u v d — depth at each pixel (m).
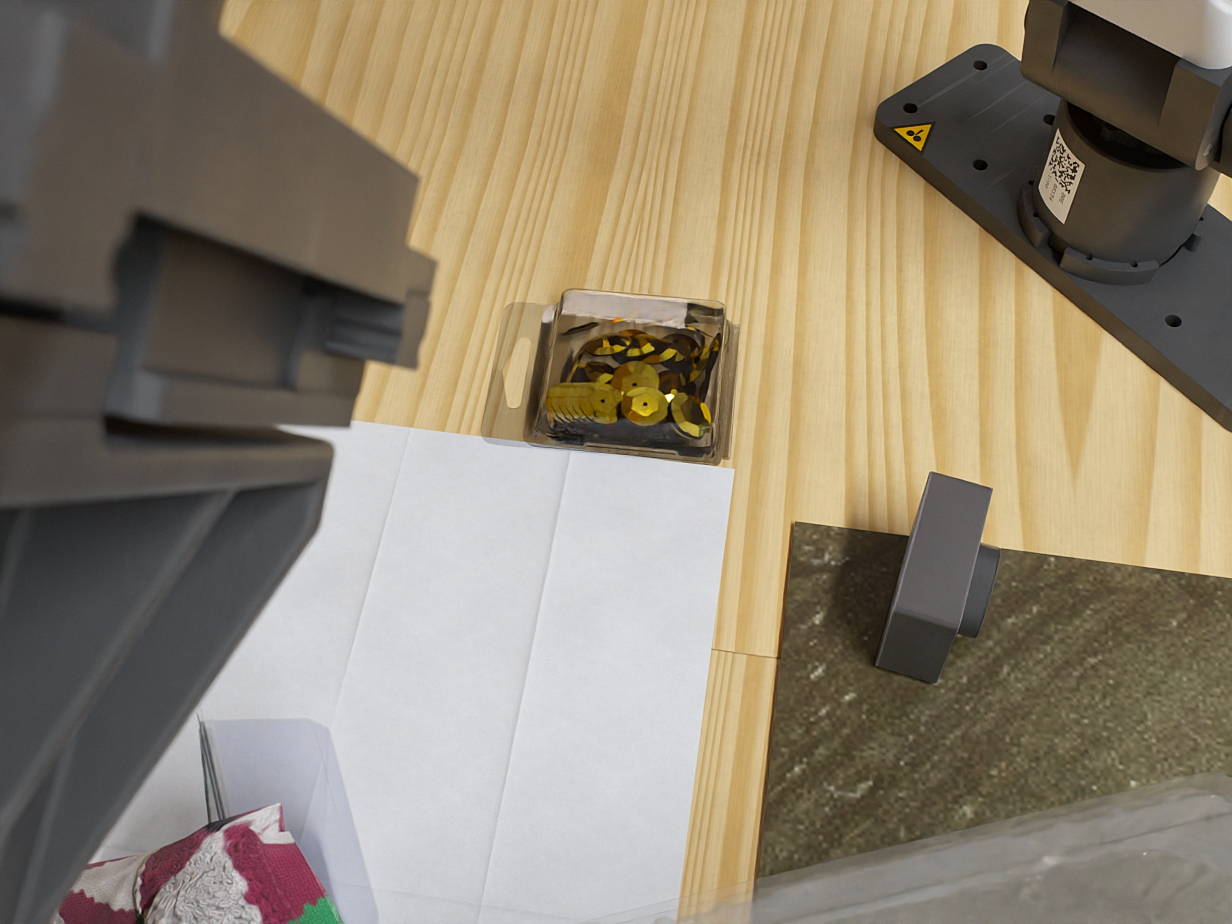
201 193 0.086
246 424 0.118
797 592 0.542
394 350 0.134
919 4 0.705
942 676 0.525
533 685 0.526
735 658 0.531
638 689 0.525
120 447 0.102
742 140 0.660
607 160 0.654
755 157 0.655
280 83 0.094
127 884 0.395
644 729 0.517
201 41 0.082
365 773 0.509
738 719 0.520
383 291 0.125
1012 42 0.691
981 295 0.616
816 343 0.603
